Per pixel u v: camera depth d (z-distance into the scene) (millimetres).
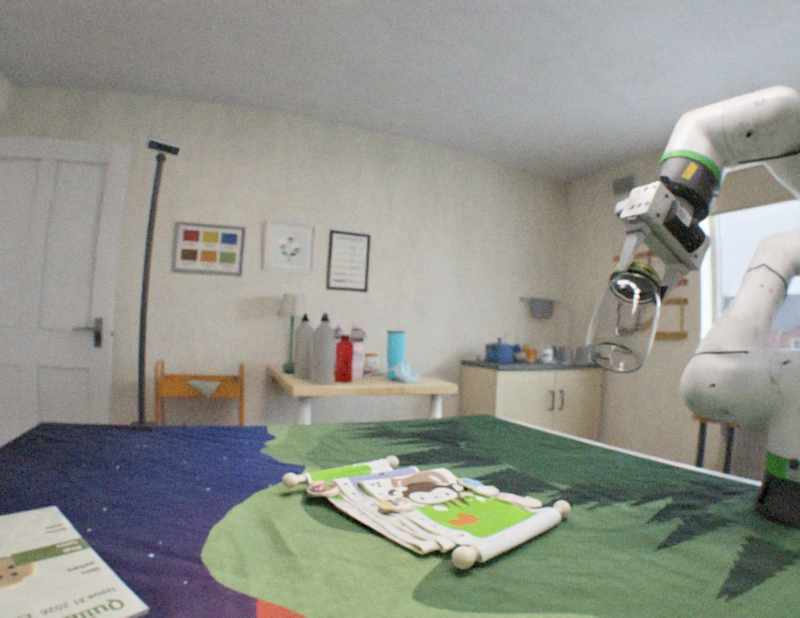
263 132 2369
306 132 2485
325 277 2533
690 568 385
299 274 2465
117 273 2015
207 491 590
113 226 1847
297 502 591
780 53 1368
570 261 3389
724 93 1783
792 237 707
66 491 492
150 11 1399
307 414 1589
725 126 493
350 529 516
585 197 3241
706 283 2340
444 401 2869
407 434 1073
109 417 1823
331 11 1525
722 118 496
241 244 2304
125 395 2020
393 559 444
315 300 2505
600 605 342
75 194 1766
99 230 1815
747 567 365
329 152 2550
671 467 760
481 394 2663
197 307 2208
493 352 2714
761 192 1981
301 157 2472
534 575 407
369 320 2650
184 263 2171
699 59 1570
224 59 1819
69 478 539
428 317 2828
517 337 3013
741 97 475
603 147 2670
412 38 1711
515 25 1571
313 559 430
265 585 367
